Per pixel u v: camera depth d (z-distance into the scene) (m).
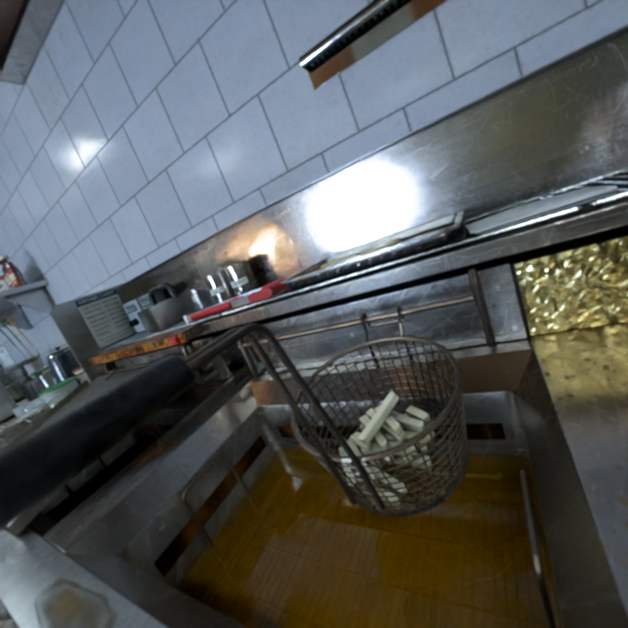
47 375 1.488
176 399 0.831
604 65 0.452
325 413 0.256
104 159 1.062
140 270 1.204
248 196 0.855
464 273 0.458
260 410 0.647
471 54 0.532
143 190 1.031
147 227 1.091
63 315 0.983
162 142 0.918
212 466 0.530
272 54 0.683
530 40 0.491
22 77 1.082
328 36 0.598
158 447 0.544
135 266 1.209
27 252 1.611
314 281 0.577
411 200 0.656
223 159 0.846
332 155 0.711
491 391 0.413
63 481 0.112
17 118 1.210
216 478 0.531
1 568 0.369
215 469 0.533
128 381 0.144
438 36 0.543
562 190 0.512
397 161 0.639
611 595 0.160
